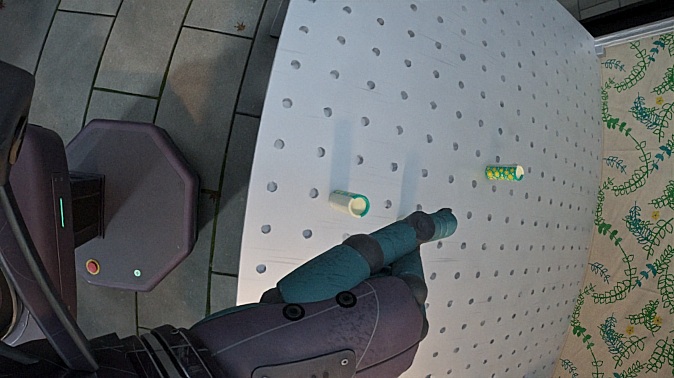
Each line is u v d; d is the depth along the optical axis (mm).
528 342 583
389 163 417
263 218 360
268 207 362
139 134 738
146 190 753
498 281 515
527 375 605
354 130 397
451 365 488
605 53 652
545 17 561
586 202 643
